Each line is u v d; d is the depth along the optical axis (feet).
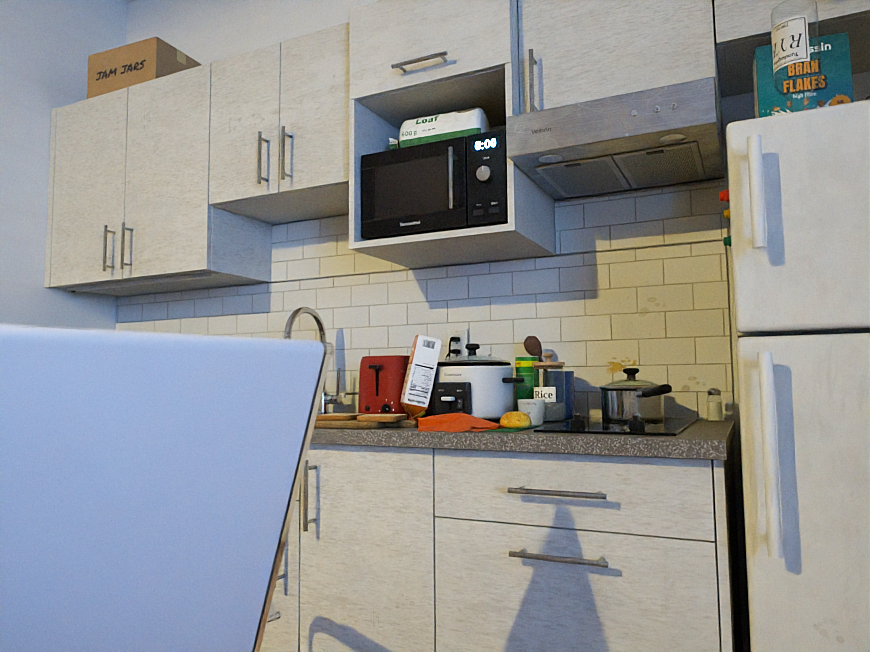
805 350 3.684
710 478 3.971
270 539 3.218
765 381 3.584
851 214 3.633
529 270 6.610
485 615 4.534
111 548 2.596
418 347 5.696
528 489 4.324
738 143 3.914
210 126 7.250
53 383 2.252
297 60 6.770
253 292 8.181
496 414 5.625
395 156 6.036
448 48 5.789
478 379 5.593
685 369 5.895
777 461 3.550
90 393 2.356
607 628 4.172
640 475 4.150
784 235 3.771
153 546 2.736
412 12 5.981
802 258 3.723
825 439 3.611
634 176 5.740
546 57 5.569
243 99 7.062
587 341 6.301
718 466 3.956
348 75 6.470
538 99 5.574
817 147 3.729
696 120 4.654
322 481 5.206
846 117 3.677
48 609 2.475
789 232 3.761
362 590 4.976
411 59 5.786
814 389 3.651
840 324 3.623
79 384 2.318
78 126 8.263
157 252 7.477
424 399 5.667
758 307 3.804
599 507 4.248
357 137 6.220
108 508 2.537
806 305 3.697
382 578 4.908
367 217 6.124
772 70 4.737
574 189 6.116
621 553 4.167
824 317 3.655
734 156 3.919
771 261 3.791
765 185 3.833
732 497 4.958
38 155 8.359
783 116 3.821
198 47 8.962
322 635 5.105
